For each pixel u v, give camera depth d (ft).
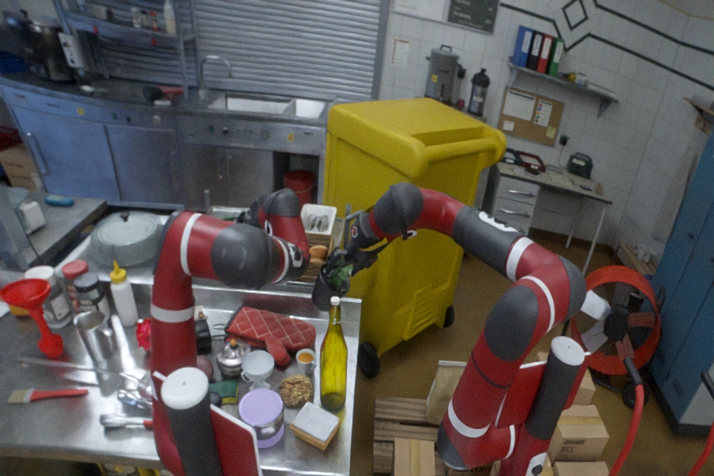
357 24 11.025
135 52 10.404
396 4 10.909
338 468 3.927
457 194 8.372
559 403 3.361
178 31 9.353
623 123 13.688
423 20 11.301
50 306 3.980
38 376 3.691
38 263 4.788
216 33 10.528
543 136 13.727
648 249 13.467
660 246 13.482
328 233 5.991
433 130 6.900
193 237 2.378
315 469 3.860
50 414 3.460
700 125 11.306
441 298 9.753
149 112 9.526
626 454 4.291
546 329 2.708
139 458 3.461
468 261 13.445
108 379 3.892
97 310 4.091
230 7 10.209
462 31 11.604
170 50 9.874
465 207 3.396
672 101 12.678
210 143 10.283
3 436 3.209
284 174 11.790
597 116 13.427
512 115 13.217
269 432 3.775
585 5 11.400
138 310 4.643
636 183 14.849
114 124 9.522
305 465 3.861
